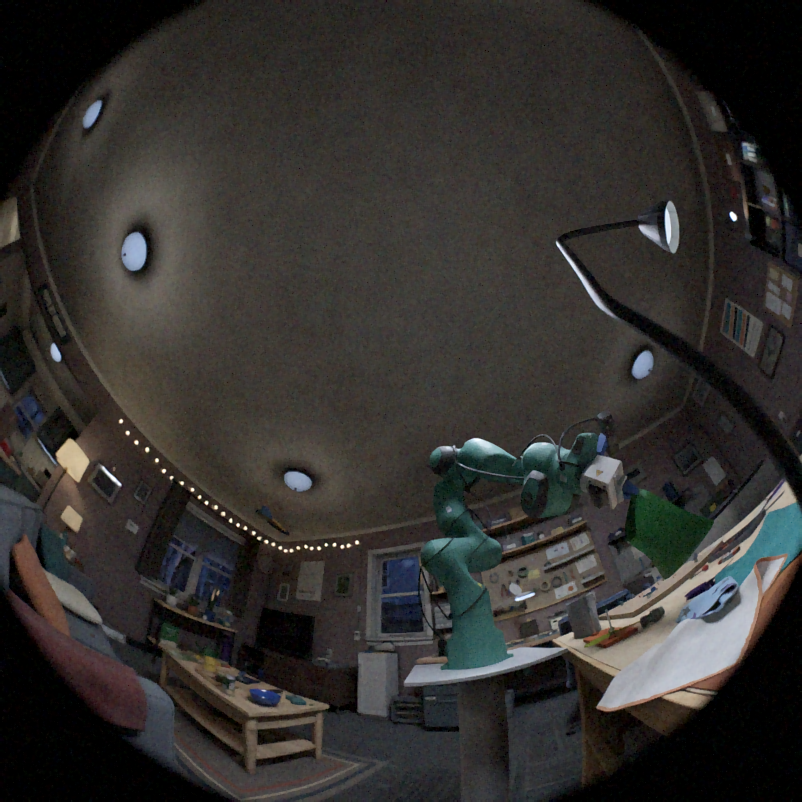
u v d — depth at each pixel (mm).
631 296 1292
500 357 1633
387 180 1002
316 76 555
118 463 1575
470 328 1511
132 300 1199
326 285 1337
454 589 515
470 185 1007
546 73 429
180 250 1082
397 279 1332
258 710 361
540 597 1630
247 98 565
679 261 1015
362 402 1837
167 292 1230
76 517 760
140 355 1492
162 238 998
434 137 846
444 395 1814
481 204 1068
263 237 1135
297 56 423
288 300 1374
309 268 1271
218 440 2092
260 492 2620
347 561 2849
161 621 980
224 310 1371
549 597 1584
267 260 1219
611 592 1271
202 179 841
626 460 2148
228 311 1378
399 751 411
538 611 1541
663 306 1291
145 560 1361
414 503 2707
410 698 1055
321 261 1253
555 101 568
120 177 574
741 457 836
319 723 494
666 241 159
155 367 1577
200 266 1174
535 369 1691
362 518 2925
